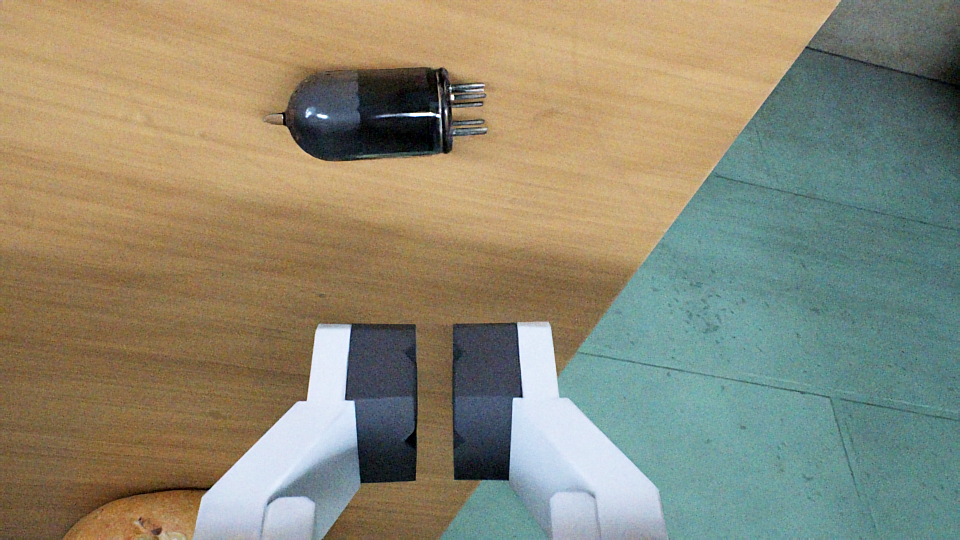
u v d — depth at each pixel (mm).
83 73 224
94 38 218
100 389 312
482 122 229
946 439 926
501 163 249
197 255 269
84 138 238
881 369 950
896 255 1052
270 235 265
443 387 321
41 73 224
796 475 845
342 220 262
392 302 288
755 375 894
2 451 334
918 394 947
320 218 261
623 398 831
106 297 280
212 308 286
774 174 1064
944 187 1147
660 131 244
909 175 1139
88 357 300
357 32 219
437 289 284
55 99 229
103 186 249
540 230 268
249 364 307
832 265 1011
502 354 160
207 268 273
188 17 214
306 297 284
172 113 233
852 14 1189
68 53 220
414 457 161
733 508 805
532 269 280
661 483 796
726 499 808
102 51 220
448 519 386
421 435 341
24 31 216
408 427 157
